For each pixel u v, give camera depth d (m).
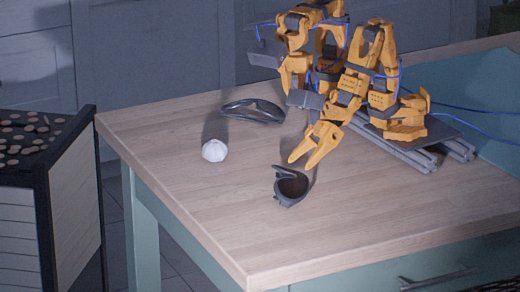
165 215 3.124
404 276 2.819
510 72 3.440
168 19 4.839
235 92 3.372
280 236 2.750
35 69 4.705
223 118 3.242
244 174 2.989
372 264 2.775
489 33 5.852
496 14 5.781
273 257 2.679
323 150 2.879
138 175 3.074
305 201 2.876
